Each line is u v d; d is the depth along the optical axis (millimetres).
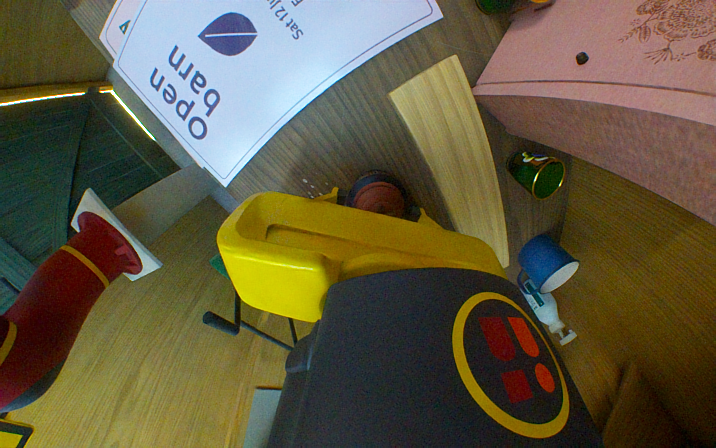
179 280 724
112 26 64
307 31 112
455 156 173
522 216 250
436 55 130
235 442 513
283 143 175
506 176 208
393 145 184
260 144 169
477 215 220
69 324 140
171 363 522
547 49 69
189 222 895
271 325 997
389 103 158
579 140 81
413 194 221
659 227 94
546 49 69
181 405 462
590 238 209
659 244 97
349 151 186
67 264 160
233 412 608
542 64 73
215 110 141
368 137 178
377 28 114
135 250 292
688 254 66
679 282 77
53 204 294
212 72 120
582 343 247
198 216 966
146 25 76
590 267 226
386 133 176
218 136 158
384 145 184
